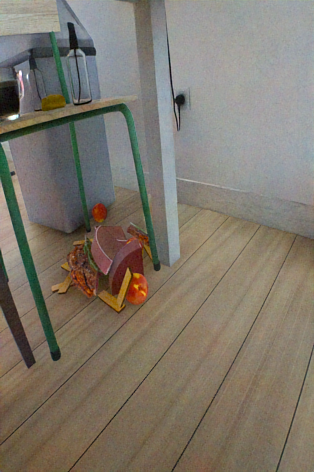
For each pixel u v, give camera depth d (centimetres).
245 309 65.6
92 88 109.4
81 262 80.1
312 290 67.3
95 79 110.1
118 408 48.8
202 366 54.1
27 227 125.2
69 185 106.2
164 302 71.7
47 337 57.2
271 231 94.5
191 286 75.7
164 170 72.7
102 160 121.4
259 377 50.1
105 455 42.1
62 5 101.9
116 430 45.4
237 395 47.9
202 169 112.0
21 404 50.9
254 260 81.7
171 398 49.3
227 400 47.4
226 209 108.9
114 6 113.9
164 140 70.2
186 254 89.4
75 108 50.5
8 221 135.3
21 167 113.2
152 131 69.9
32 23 74.2
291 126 80.9
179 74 103.6
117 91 132.1
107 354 59.6
